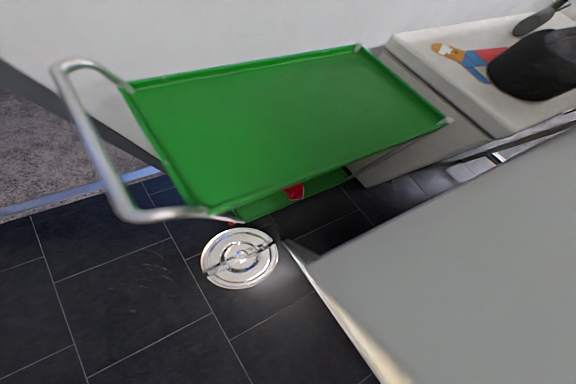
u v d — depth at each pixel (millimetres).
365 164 1141
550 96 548
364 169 936
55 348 817
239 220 749
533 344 91
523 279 130
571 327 91
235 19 459
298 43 597
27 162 1098
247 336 923
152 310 912
